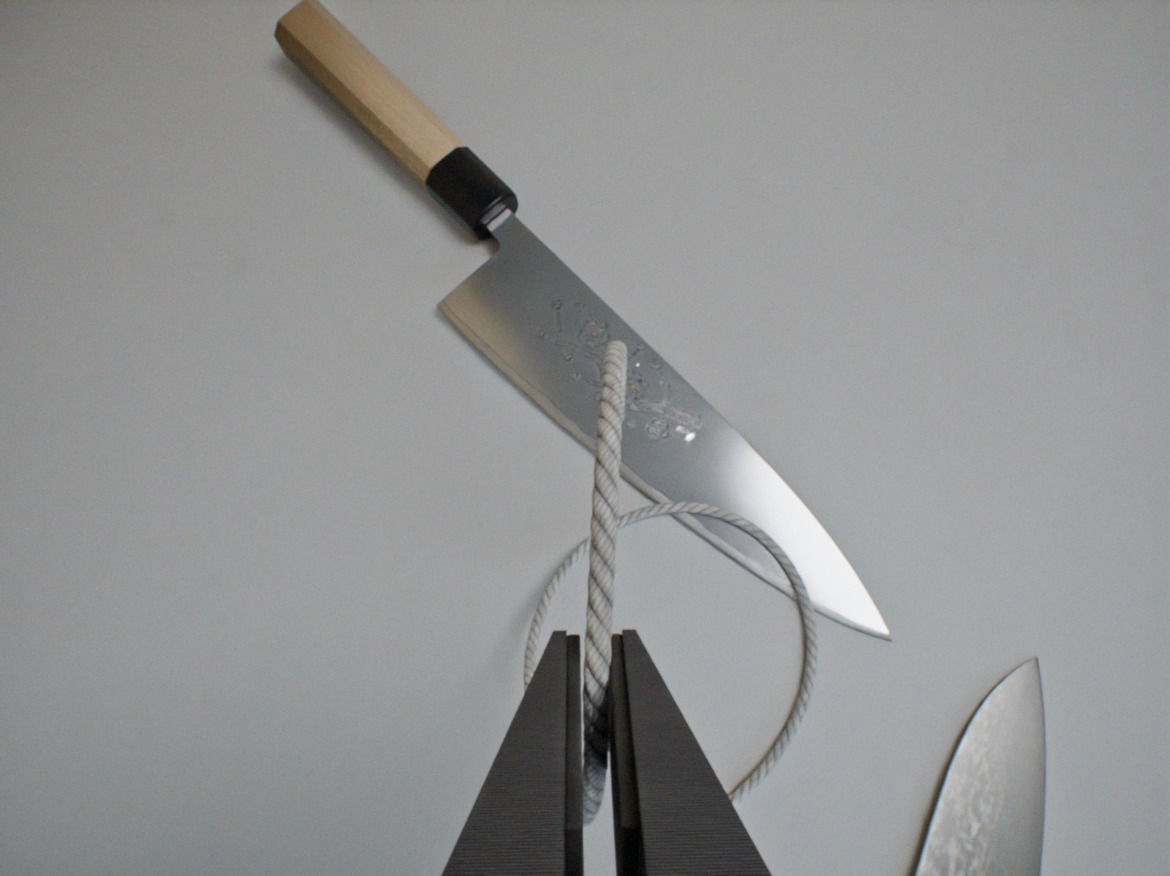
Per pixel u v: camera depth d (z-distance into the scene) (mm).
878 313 292
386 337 296
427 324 297
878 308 292
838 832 235
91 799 246
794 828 235
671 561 264
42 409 292
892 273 297
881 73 329
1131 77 323
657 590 261
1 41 355
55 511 278
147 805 244
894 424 277
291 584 266
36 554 273
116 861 239
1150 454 270
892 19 339
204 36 351
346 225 314
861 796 238
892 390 281
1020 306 290
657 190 314
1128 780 236
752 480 267
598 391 279
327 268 307
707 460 270
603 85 332
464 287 292
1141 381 279
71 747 251
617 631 257
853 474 271
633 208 311
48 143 334
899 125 320
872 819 235
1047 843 231
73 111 339
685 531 267
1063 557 259
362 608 262
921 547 262
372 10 352
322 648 259
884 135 318
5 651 262
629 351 281
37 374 297
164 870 238
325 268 307
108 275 310
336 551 269
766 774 238
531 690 95
